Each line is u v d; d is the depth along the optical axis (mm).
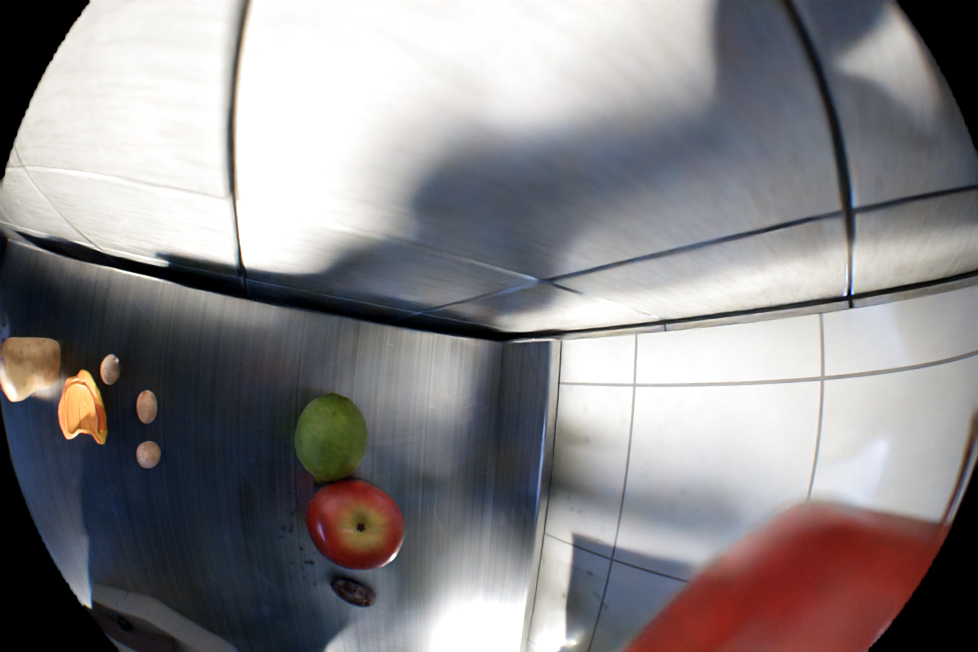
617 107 64
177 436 195
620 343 290
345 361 293
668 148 74
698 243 127
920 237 62
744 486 177
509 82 61
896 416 98
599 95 61
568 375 330
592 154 82
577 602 251
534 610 288
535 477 315
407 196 111
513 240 142
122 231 127
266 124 70
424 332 340
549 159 86
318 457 221
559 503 304
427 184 103
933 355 79
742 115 55
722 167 75
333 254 171
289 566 226
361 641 240
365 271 199
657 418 248
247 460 229
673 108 60
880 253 88
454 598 312
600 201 104
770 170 70
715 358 219
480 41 50
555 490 311
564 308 256
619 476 262
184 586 154
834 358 146
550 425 323
